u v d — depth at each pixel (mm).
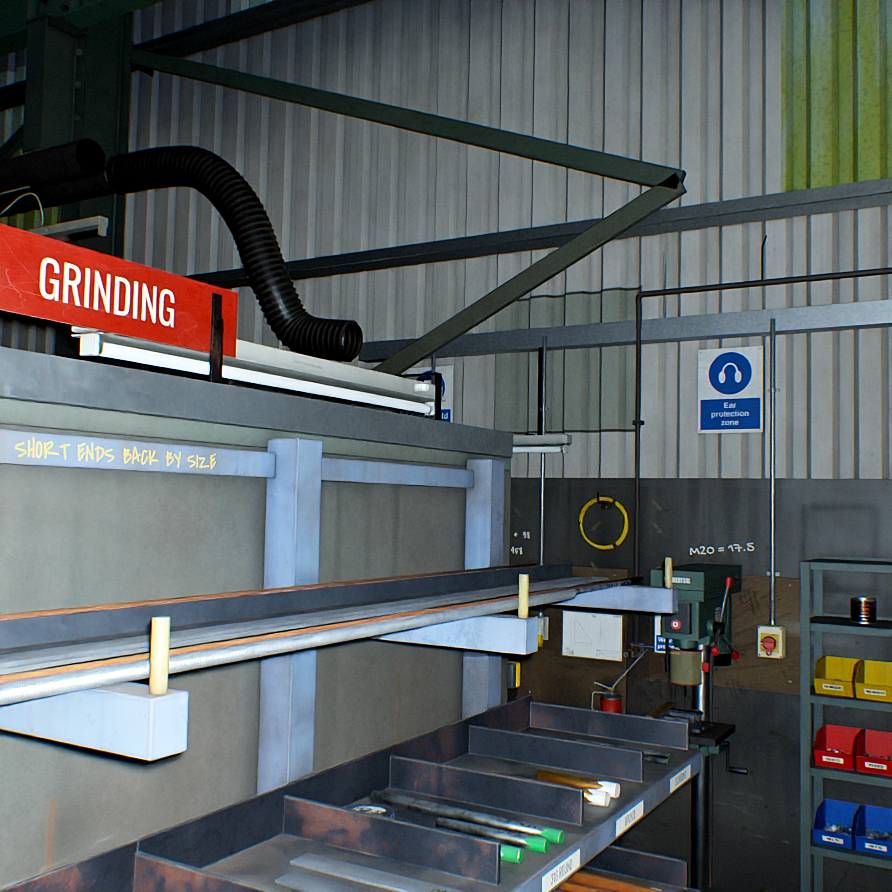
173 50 6594
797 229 4501
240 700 1890
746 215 4577
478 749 2472
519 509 4867
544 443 4649
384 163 5668
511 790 2019
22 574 1477
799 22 4553
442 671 2558
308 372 2261
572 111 5076
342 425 2180
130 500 1660
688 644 3858
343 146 5879
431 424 2515
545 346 4805
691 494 4432
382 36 5733
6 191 5674
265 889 1411
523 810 2003
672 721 2594
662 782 2276
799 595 4157
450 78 5471
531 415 5081
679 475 4670
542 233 4900
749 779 4227
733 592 4162
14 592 1465
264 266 5066
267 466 1921
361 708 2239
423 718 2473
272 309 5083
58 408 1537
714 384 4602
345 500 2195
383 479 2275
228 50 6417
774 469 4222
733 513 4331
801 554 4175
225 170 5161
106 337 1813
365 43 5794
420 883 1610
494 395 5252
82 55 6156
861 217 4325
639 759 2259
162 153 5302
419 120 5166
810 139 4459
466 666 2632
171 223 6564
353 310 5716
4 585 1451
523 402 5154
